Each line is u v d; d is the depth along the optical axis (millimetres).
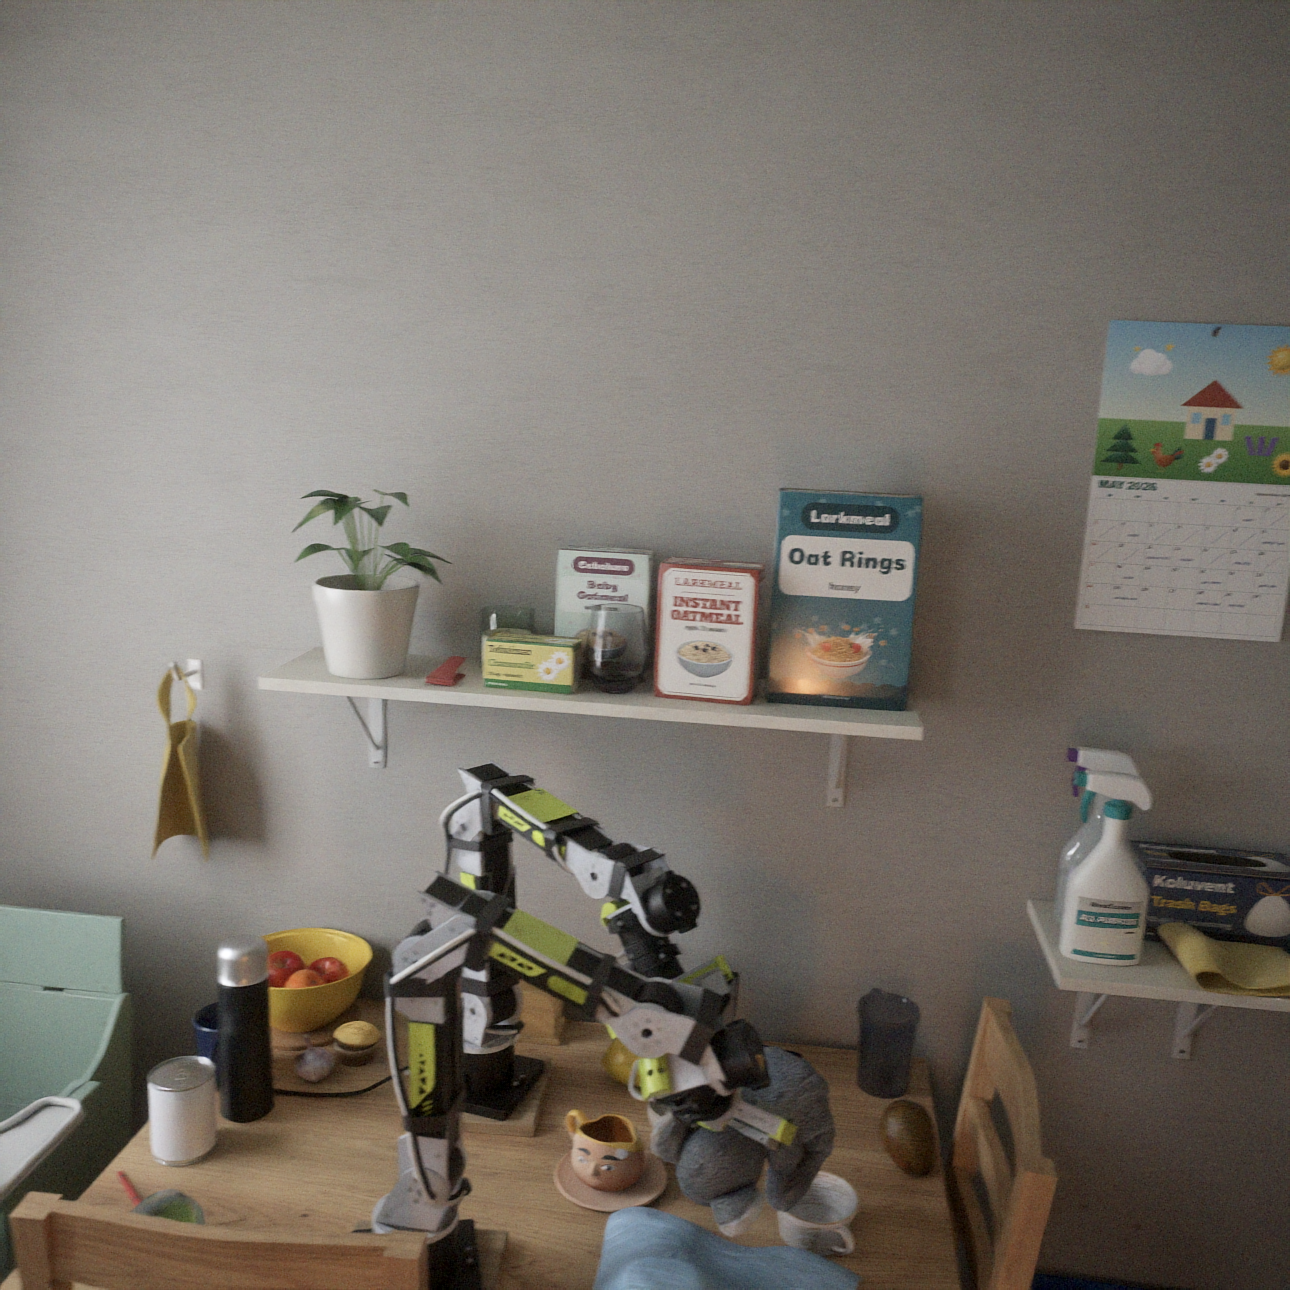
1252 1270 1998
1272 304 1715
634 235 1807
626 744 1960
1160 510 1781
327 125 1832
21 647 2063
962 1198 1719
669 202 1791
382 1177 1632
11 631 2059
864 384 1806
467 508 1918
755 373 1823
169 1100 1614
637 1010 1276
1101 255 1731
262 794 2059
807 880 1966
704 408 1842
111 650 2043
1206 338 1730
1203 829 1869
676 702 1754
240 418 1937
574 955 1323
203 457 1957
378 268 1864
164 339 1928
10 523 2022
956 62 1707
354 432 1918
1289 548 1768
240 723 2039
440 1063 1334
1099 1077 1967
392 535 1942
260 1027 1721
